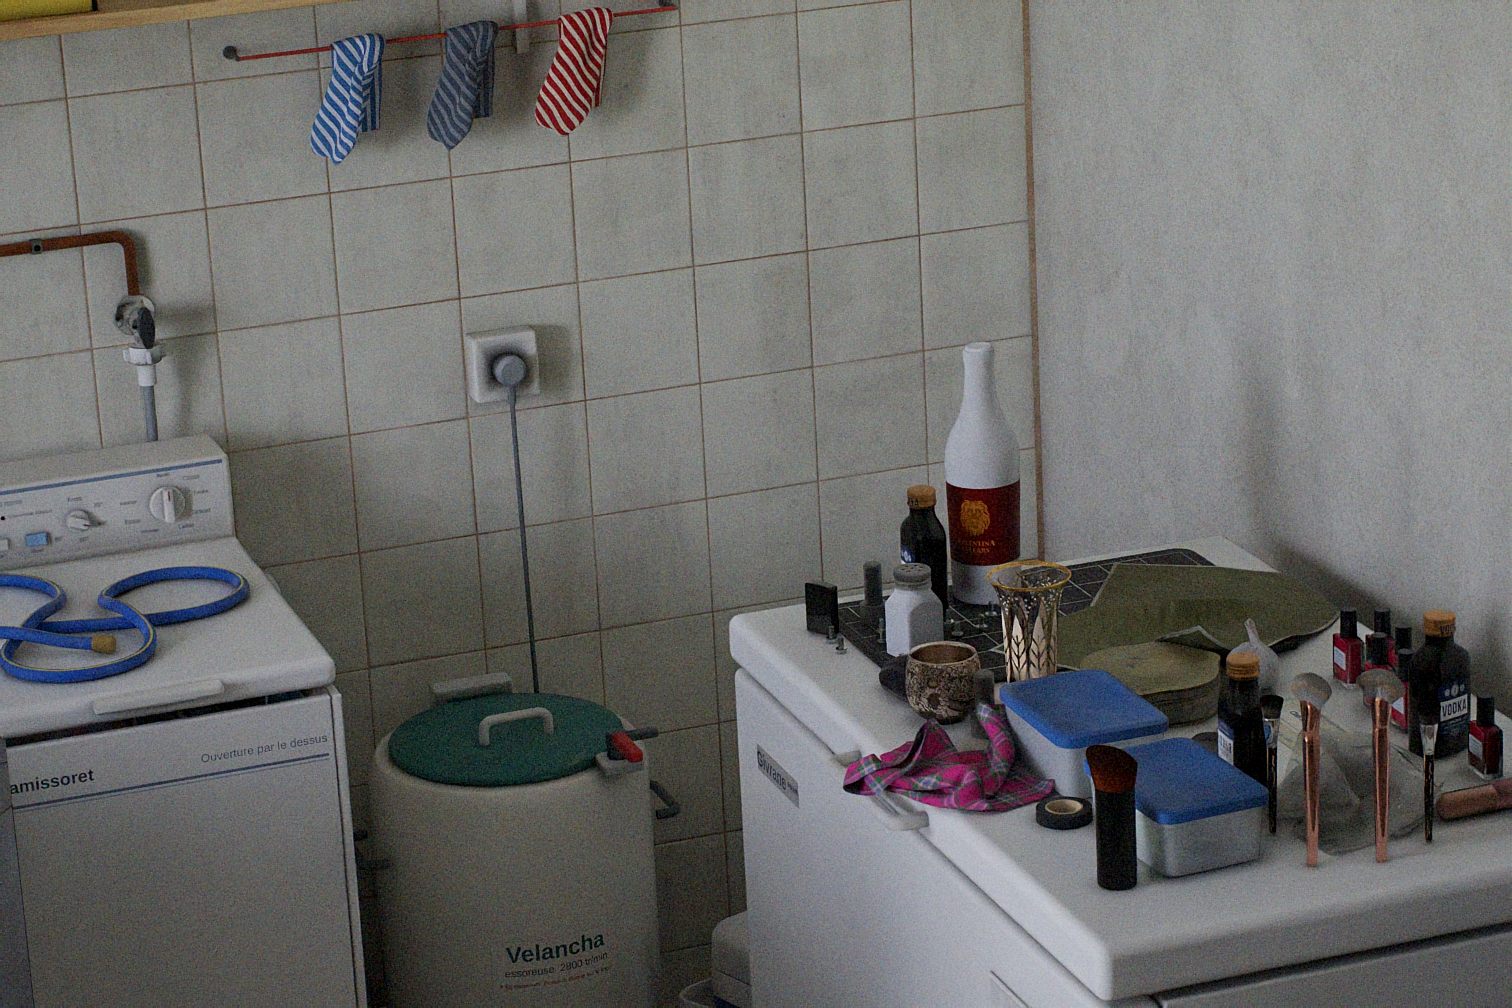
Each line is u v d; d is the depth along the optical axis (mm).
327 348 5061
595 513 5241
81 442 4988
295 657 4490
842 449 5334
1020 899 3825
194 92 4919
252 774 4486
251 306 5014
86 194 4908
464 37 4955
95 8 4666
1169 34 4866
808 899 4441
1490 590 4318
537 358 5118
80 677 4444
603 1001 4975
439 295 5091
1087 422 5273
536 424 5181
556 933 4918
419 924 4946
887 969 4227
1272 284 4702
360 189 5021
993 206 5313
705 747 5385
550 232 5118
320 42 4953
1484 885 3781
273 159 4973
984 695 4150
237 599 4656
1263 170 4681
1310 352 4636
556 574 5246
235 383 5034
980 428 4476
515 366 5083
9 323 4919
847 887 4310
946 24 5221
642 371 5210
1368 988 3767
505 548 5213
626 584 5283
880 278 5286
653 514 5269
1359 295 4501
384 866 4945
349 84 4922
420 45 4996
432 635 5212
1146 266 5027
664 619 5315
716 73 5135
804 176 5213
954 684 4169
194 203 4955
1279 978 3735
